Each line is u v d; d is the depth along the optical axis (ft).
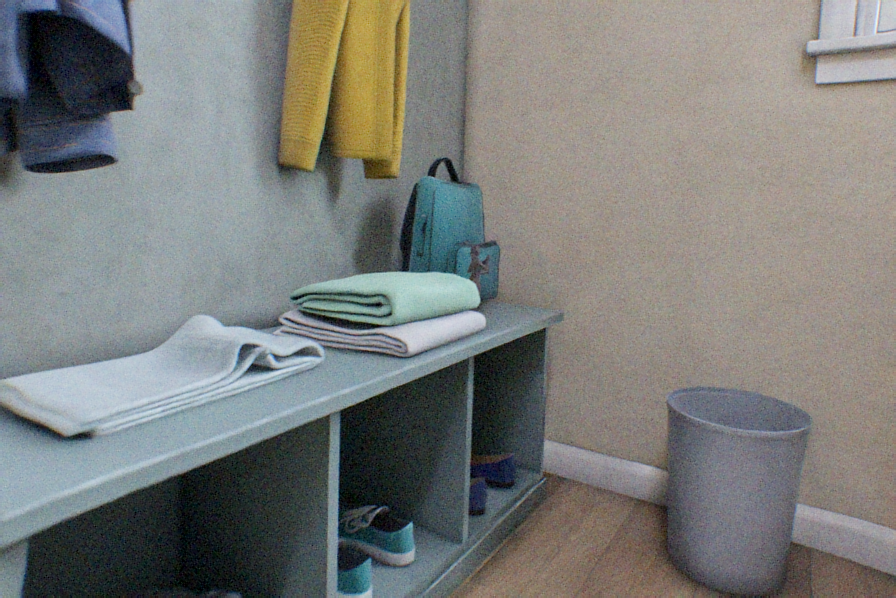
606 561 3.762
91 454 1.706
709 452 3.439
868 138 3.737
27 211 2.420
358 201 4.138
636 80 4.476
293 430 2.579
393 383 2.638
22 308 2.431
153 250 2.895
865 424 3.829
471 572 3.604
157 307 2.934
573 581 3.546
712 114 4.211
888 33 3.556
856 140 3.770
